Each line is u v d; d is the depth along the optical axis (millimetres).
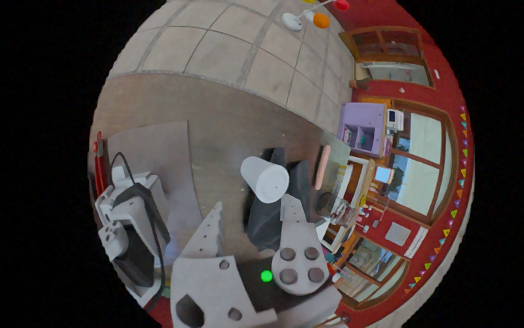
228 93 145
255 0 445
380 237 1412
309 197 329
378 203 1580
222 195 180
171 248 126
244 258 246
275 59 942
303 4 728
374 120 1371
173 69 450
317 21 611
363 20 834
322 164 303
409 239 916
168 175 112
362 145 1892
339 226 2120
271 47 865
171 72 450
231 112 157
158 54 271
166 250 118
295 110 1276
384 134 1282
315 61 1246
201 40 472
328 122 1713
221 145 161
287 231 51
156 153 95
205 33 455
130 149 63
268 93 1030
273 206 227
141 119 71
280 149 222
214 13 355
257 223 202
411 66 1069
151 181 69
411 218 996
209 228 57
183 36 338
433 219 618
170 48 325
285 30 850
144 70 246
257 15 596
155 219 56
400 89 1155
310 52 1153
